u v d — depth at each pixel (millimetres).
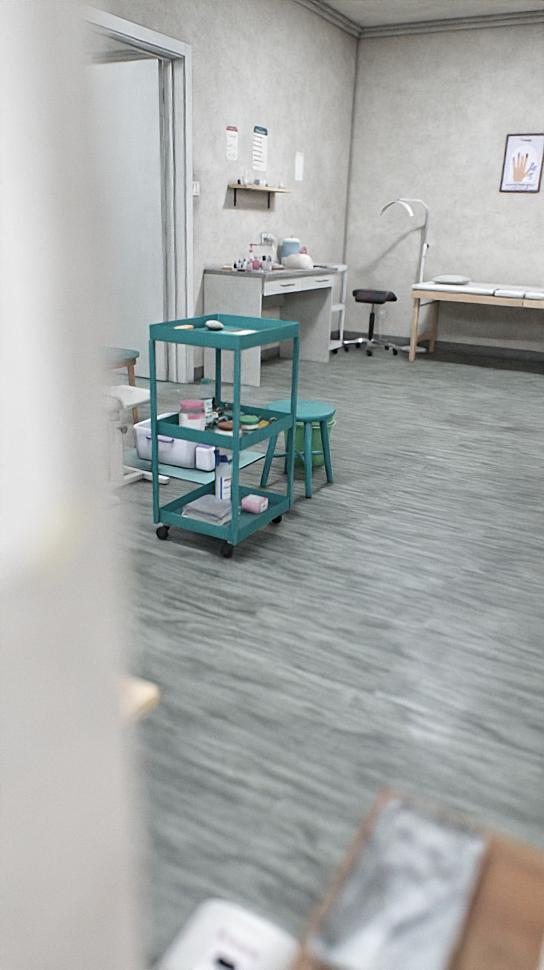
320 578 2366
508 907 736
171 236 4772
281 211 5788
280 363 5949
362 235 6864
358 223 6848
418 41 6134
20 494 288
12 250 261
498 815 1434
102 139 290
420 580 2377
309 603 2207
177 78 4430
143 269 4928
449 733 1661
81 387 308
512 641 2043
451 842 807
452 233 6458
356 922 710
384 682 1838
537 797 1483
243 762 1549
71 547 323
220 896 1240
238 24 4797
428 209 6340
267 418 2672
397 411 4541
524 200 6095
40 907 355
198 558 2474
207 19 4506
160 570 2380
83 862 380
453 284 6100
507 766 1566
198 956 1037
